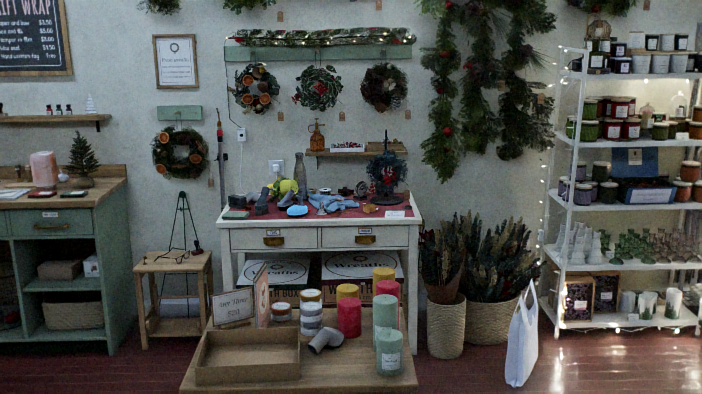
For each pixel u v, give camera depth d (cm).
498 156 363.7
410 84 357.5
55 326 348.4
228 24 347.8
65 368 332.3
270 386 165.4
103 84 354.7
